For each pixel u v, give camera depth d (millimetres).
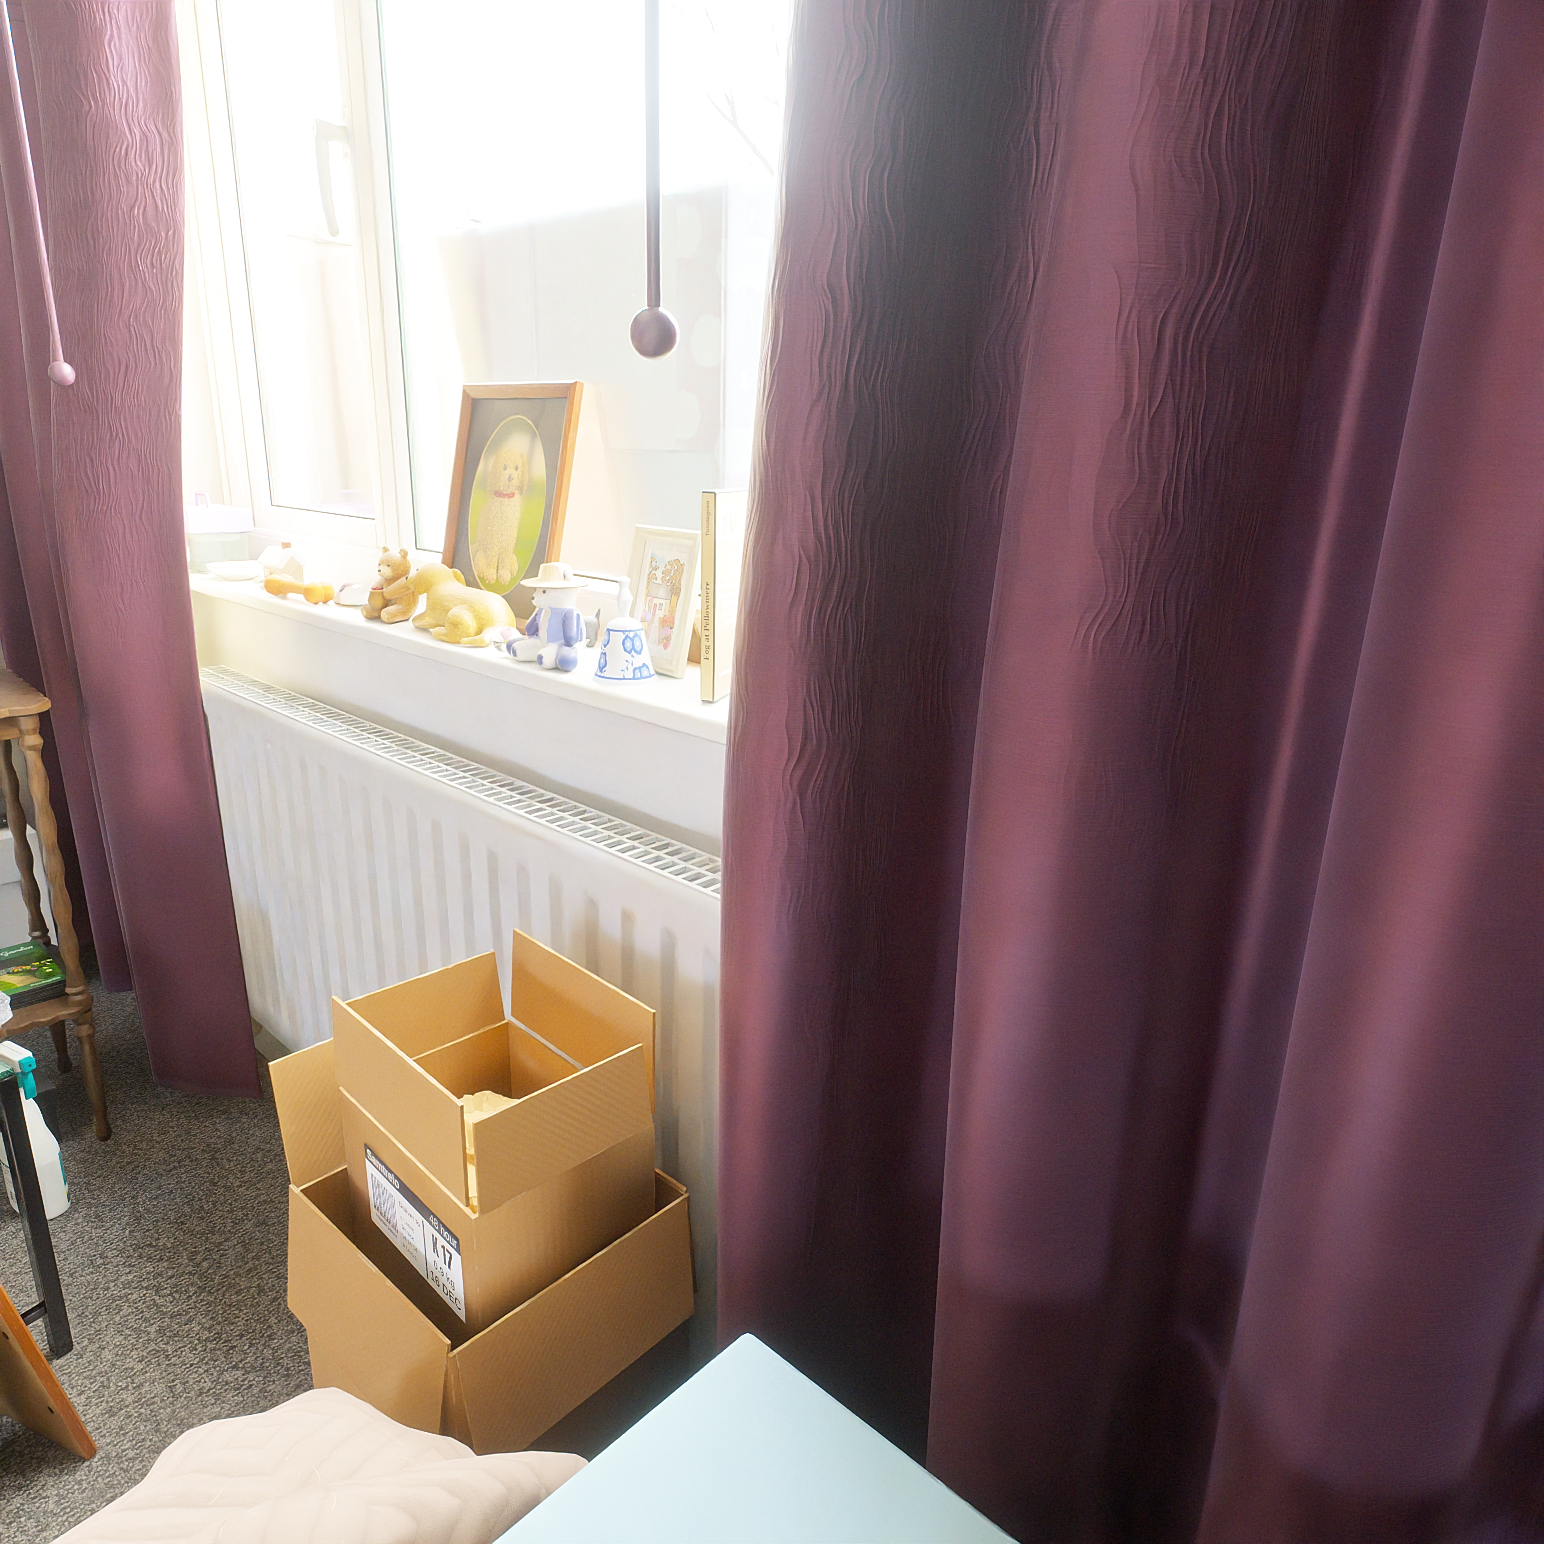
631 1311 844
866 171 559
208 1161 1691
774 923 654
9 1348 1121
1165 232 462
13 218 1526
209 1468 560
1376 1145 465
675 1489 477
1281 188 483
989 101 611
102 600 1510
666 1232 866
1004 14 603
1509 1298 493
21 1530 1121
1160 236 462
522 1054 969
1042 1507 671
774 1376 536
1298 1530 529
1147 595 504
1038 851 538
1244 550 547
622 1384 871
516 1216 758
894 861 719
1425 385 435
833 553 602
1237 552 542
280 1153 1714
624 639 1044
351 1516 488
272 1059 1948
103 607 1513
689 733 955
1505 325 382
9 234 1672
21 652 2020
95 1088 1698
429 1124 747
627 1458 491
